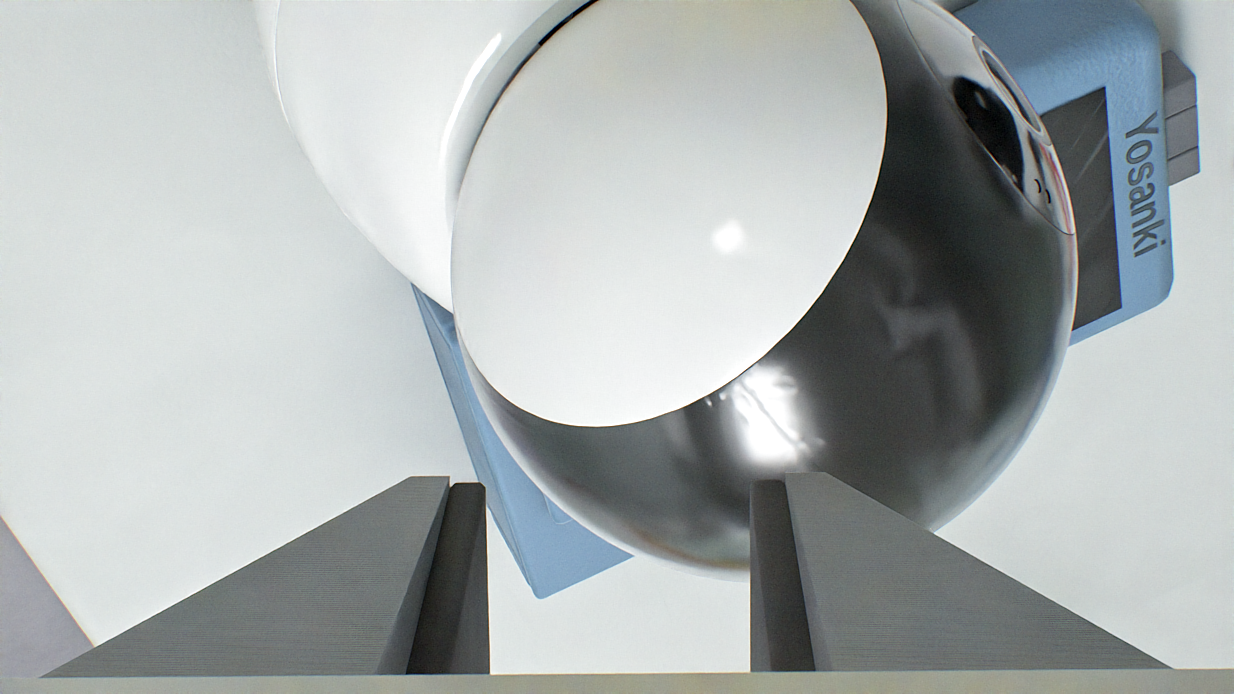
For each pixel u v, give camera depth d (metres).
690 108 0.285
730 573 0.305
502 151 0.299
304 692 0.060
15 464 0.423
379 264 0.426
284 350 0.430
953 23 0.303
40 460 0.424
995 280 0.289
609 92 0.290
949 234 0.285
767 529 0.147
